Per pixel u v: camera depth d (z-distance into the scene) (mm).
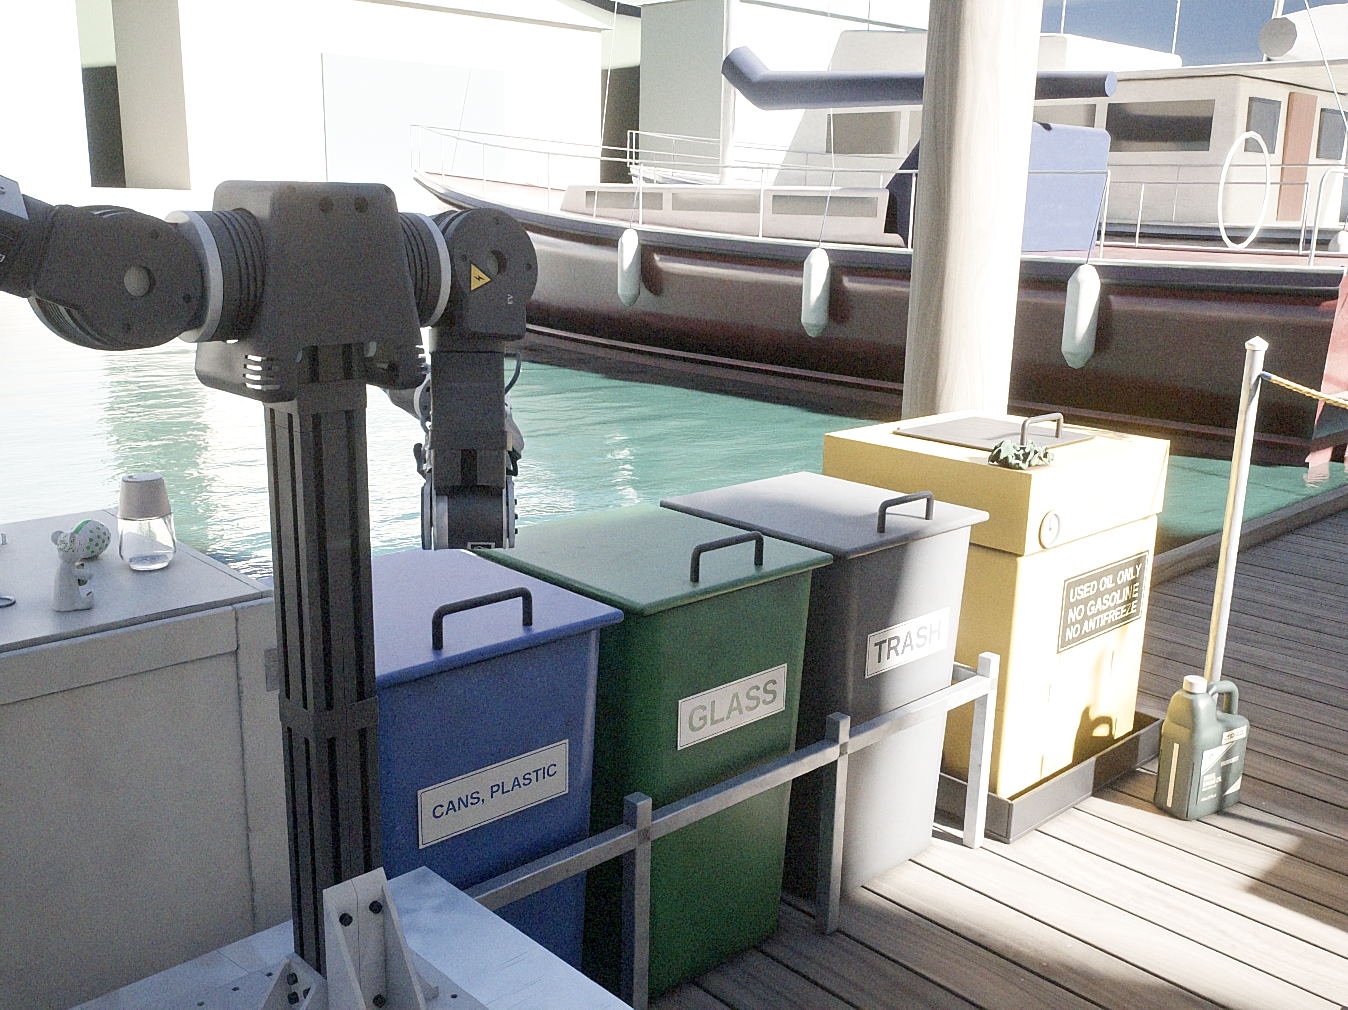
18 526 1656
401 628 1657
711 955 2079
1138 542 2764
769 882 2146
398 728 1540
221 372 988
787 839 2313
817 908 2203
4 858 1265
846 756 2131
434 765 1592
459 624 1677
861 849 2323
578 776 1773
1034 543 2456
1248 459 2709
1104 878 2404
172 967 1279
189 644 1350
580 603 1774
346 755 1099
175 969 1276
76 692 1283
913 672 2310
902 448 2618
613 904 1968
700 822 1982
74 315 872
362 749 1120
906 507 2368
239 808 1434
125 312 882
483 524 1107
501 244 1095
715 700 1938
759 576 1931
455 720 1599
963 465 2509
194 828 1401
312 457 1022
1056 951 2166
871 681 2223
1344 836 2585
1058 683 2635
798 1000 2019
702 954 2062
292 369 963
